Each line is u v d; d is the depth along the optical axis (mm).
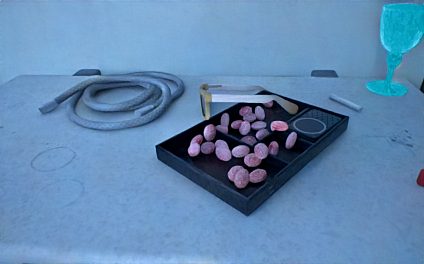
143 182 399
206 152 425
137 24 765
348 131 487
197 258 301
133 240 321
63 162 443
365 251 299
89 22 775
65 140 494
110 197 378
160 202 367
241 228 329
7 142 495
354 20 708
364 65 760
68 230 335
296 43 749
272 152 411
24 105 612
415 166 407
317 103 575
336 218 336
